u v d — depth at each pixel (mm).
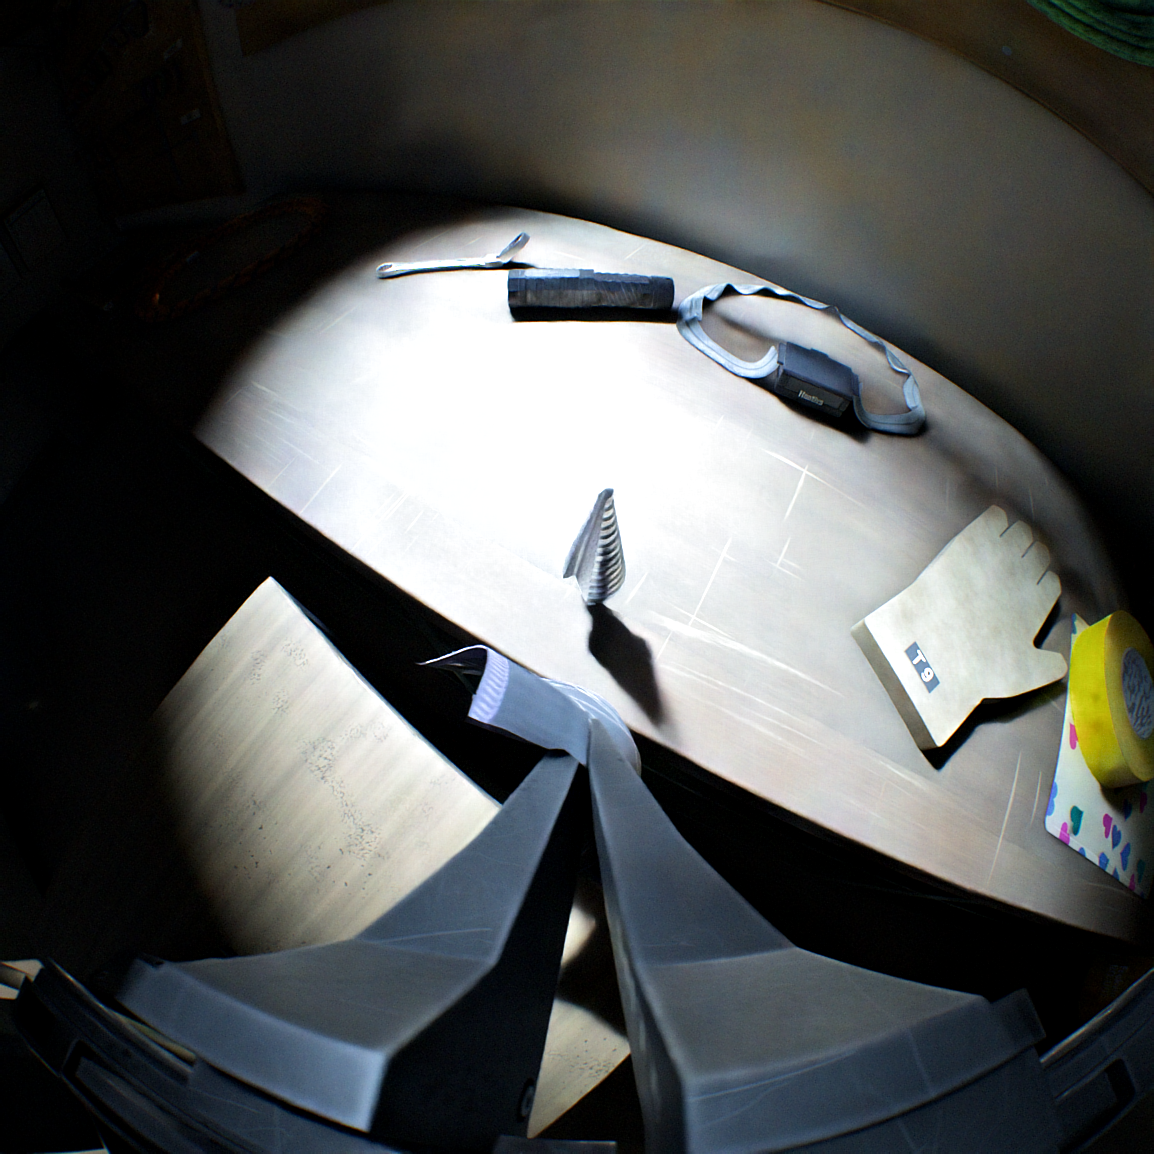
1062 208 182
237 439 301
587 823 89
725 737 230
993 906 202
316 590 1035
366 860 199
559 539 274
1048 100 105
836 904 784
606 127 367
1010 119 152
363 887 193
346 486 284
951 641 240
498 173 470
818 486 304
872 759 226
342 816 208
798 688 243
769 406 335
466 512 279
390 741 228
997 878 188
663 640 251
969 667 233
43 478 1161
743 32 215
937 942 718
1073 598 282
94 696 841
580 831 79
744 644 252
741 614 260
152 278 428
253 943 167
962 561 267
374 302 378
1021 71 101
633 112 339
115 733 812
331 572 943
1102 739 200
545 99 355
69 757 748
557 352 347
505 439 305
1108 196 135
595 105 346
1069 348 276
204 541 1073
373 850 202
